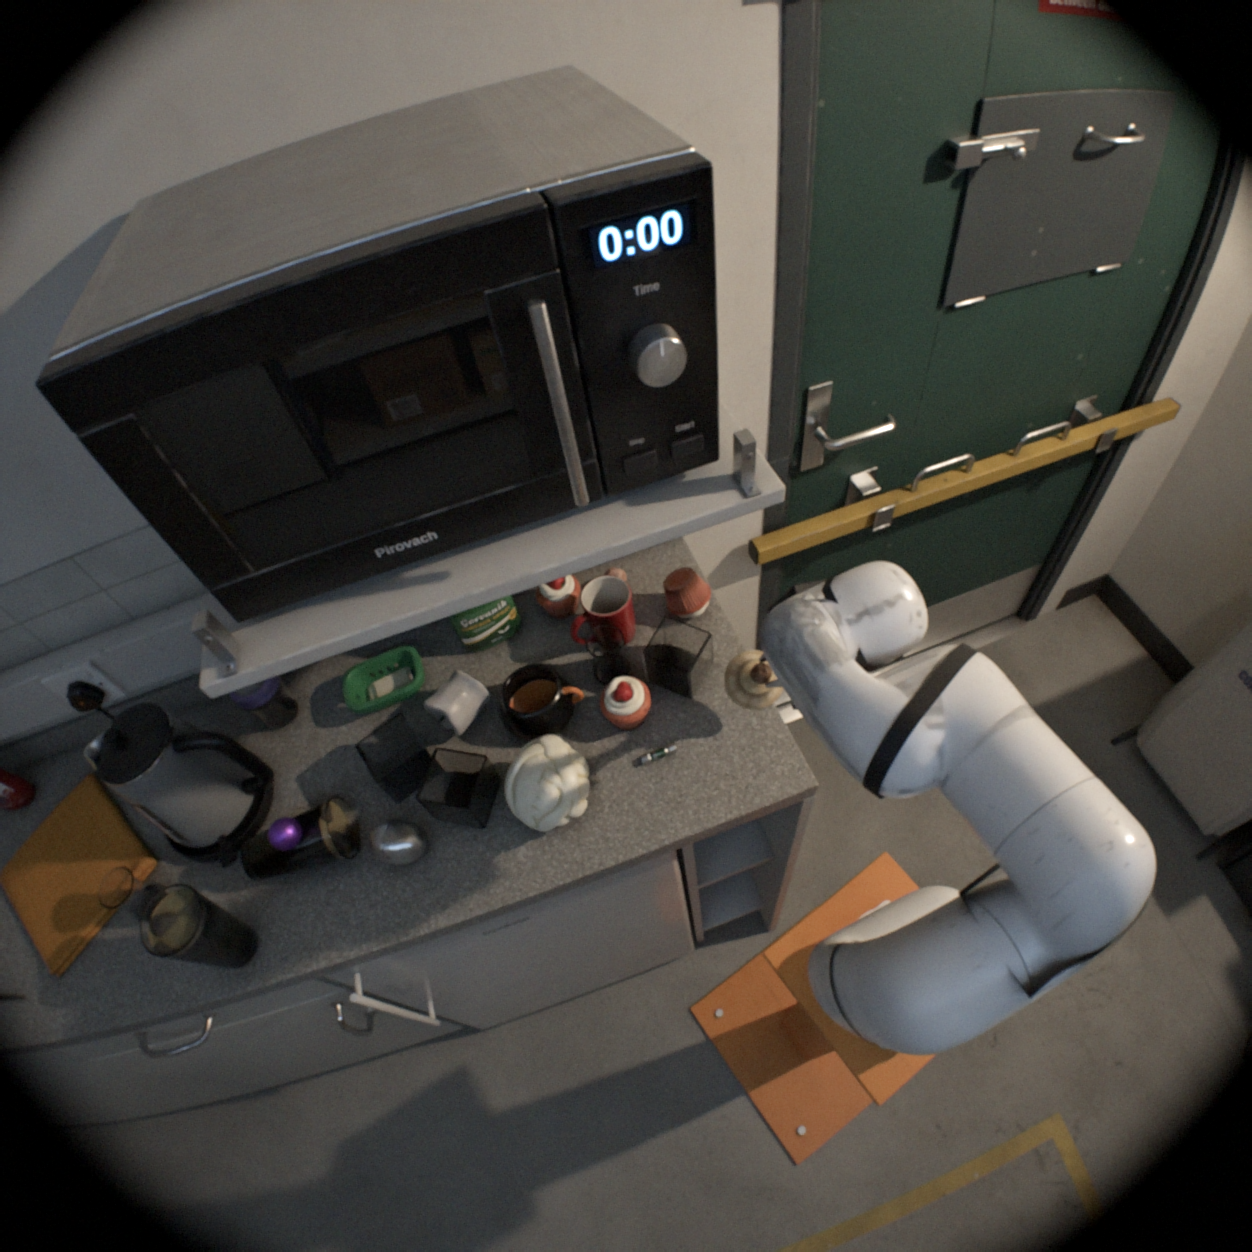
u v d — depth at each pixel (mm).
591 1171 1355
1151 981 1403
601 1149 1380
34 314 627
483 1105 1459
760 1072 1426
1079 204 973
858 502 1299
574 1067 1490
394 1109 1469
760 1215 1265
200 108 557
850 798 1792
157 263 450
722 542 1282
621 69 655
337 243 409
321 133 599
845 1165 1300
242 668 558
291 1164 1406
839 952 491
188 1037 982
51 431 724
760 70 693
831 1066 1413
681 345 485
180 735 837
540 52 621
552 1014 1566
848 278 970
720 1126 1381
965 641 2028
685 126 718
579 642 1043
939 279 1019
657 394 536
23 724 969
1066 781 364
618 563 1189
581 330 475
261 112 580
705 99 702
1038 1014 1413
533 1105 1449
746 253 860
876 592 480
